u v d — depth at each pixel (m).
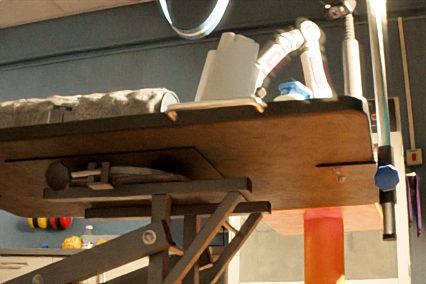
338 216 1.624
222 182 1.095
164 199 1.119
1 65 4.352
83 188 1.180
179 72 3.846
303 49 1.836
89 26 4.206
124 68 3.988
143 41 3.984
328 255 1.601
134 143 1.025
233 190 1.084
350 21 1.895
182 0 4.030
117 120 0.975
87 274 1.080
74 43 4.197
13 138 1.030
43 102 1.335
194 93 3.761
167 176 1.099
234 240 1.241
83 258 1.093
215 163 1.119
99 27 4.174
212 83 1.059
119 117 0.976
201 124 0.932
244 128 0.941
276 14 3.771
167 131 0.965
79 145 1.044
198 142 1.010
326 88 1.798
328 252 1.603
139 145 1.034
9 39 4.416
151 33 4.016
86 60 4.111
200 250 1.078
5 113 1.344
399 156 2.622
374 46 1.192
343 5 1.838
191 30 1.301
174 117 0.931
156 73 3.897
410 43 3.432
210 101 0.883
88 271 1.081
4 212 3.911
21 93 4.199
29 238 3.785
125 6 4.165
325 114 0.876
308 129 0.937
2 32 4.466
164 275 1.080
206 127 0.942
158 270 1.076
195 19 3.945
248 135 0.971
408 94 3.318
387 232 1.065
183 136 0.985
